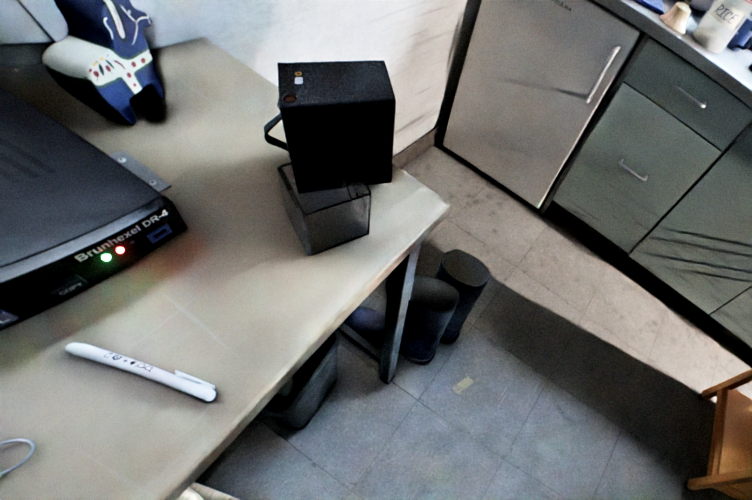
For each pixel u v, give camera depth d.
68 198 0.326
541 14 1.070
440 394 1.147
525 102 1.303
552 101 1.255
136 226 0.339
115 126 0.429
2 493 0.264
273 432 0.937
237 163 0.463
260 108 0.519
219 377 0.344
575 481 1.148
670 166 1.215
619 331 1.486
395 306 0.713
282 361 0.373
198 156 0.448
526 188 1.564
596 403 1.304
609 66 1.090
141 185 0.354
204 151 0.454
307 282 0.423
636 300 1.593
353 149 0.447
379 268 0.463
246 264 0.406
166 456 0.299
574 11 1.023
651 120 1.143
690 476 1.279
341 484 0.936
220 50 0.549
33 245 0.300
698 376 1.510
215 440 0.318
